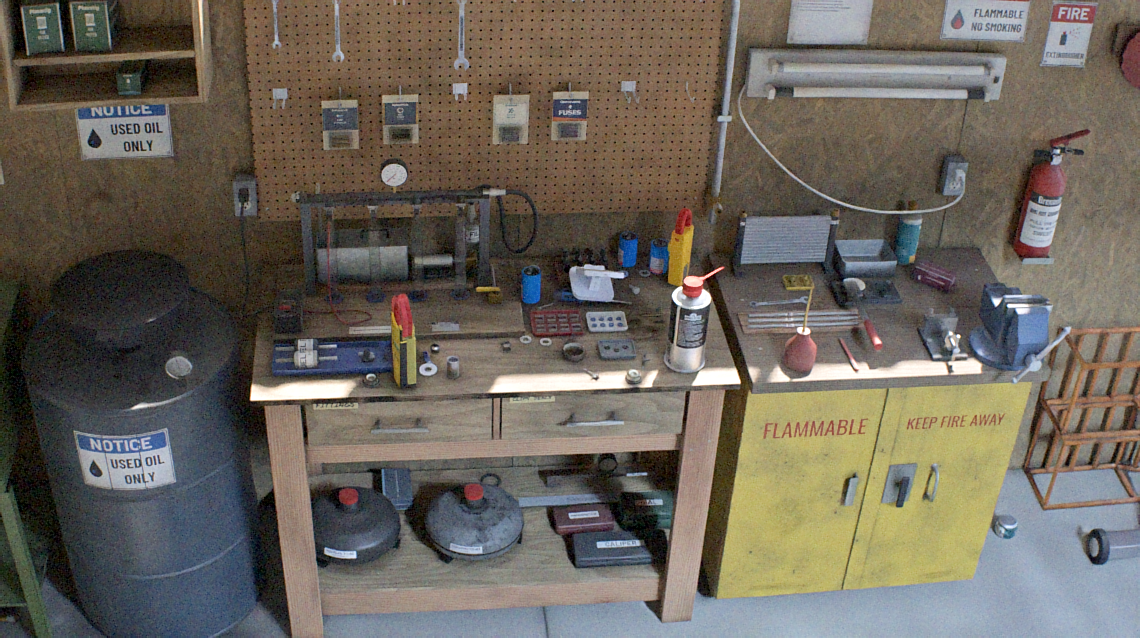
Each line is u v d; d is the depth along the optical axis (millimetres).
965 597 4282
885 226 4128
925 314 3796
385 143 3738
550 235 4023
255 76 3613
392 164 3589
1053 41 3819
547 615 4176
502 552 4096
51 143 3671
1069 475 4756
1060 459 4482
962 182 3942
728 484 3980
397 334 3466
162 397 3541
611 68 3716
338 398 3516
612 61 3705
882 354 3751
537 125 3791
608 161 3879
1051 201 3994
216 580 3921
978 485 4034
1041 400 4567
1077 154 3960
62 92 3472
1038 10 3760
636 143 3856
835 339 3797
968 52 3812
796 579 4170
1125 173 4107
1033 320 3585
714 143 3907
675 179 3935
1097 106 3960
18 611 4053
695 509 3910
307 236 3721
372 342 3673
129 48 3404
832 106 3876
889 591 4297
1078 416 4666
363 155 3785
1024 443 4707
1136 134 4030
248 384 4208
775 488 3942
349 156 3782
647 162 3894
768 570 4133
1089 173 4094
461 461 4470
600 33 3654
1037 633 4162
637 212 4010
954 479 4007
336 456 3712
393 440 3646
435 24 3588
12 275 3893
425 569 4083
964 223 4152
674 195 3965
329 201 3633
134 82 3446
